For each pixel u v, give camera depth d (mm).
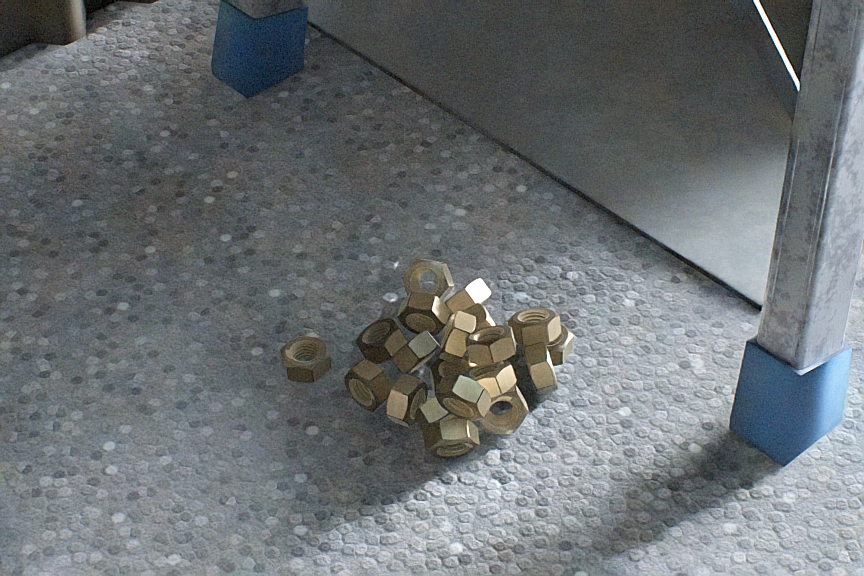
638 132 1070
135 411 927
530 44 1136
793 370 862
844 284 858
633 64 1118
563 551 853
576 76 1111
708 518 865
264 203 1041
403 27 1154
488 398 879
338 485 887
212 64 1125
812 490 875
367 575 847
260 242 1017
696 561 846
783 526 859
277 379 940
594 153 1057
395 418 904
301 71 1130
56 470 899
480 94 1101
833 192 818
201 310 979
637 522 864
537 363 911
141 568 853
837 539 853
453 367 934
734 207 1019
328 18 1164
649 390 926
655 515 867
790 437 877
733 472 885
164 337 965
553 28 1148
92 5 1181
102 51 1153
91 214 1039
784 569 841
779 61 836
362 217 1029
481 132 1078
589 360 943
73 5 1147
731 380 929
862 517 862
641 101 1091
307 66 1134
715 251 994
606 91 1099
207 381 940
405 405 899
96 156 1077
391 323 941
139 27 1171
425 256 1004
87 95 1120
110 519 876
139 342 963
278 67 1116
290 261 1005
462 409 885
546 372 912
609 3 1166
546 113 1086
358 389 922
